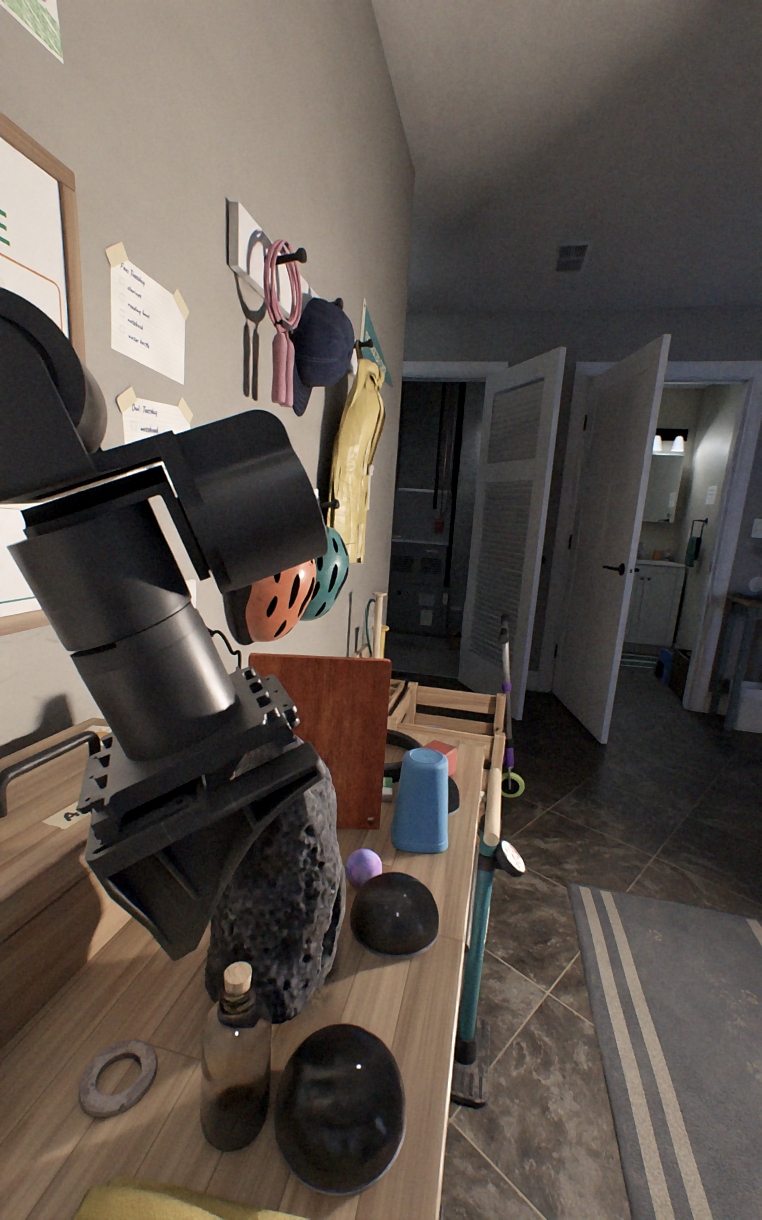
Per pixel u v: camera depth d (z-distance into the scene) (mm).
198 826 225
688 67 1552
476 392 4725
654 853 1953
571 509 3480
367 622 2003
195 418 829
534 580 2983
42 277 529
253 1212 271
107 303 634
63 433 185
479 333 3433
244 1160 305
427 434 4984
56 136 551
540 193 2148
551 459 2859
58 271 546
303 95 1079
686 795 2394
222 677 251
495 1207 935
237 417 222
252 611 982
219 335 869
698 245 2471
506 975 1393
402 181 1897
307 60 1083
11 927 352
